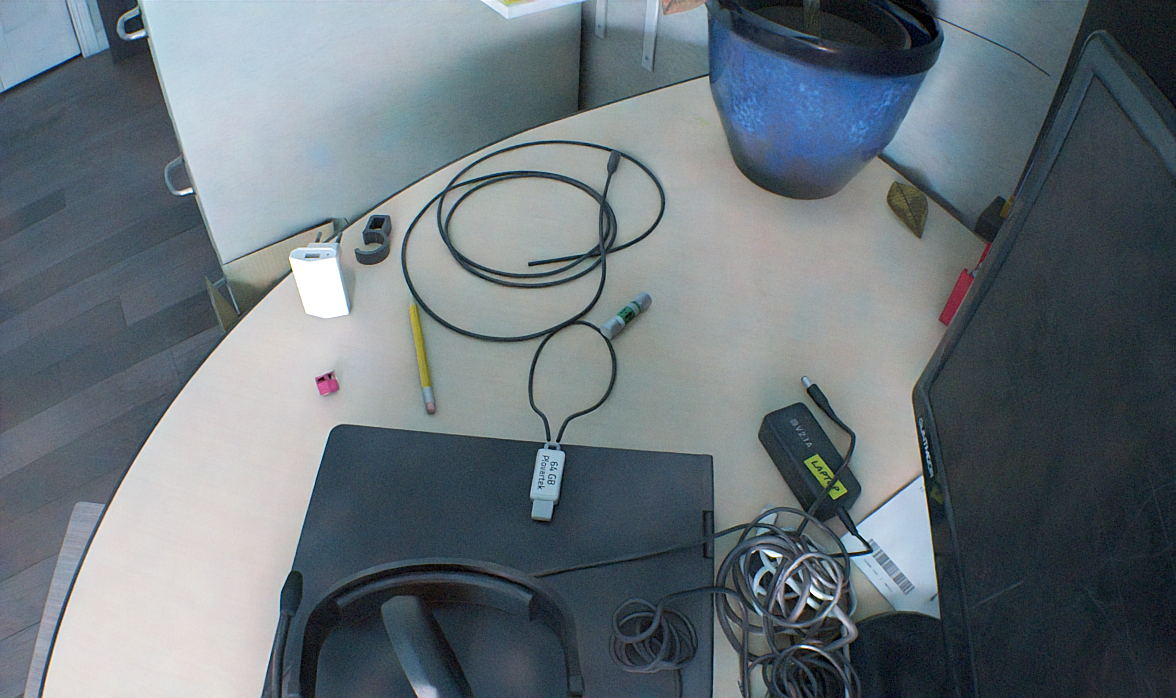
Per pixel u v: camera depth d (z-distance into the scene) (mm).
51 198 1954
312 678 393
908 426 603
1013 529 359
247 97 999
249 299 1227
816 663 454
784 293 691
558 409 605
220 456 566
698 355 643
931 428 473
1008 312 388
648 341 651
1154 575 238
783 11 721
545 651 435
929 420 478
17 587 1207
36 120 2255
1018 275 378
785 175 737
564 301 676
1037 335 356
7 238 1844
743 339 655
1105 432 288
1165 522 237
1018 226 377
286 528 531
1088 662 270
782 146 694
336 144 1146
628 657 430
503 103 1277
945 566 426
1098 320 300
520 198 762
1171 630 219
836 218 763
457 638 438
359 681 417
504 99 1272
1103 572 274
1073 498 307
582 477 510
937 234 757
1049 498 328
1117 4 448
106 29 2352
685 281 696
